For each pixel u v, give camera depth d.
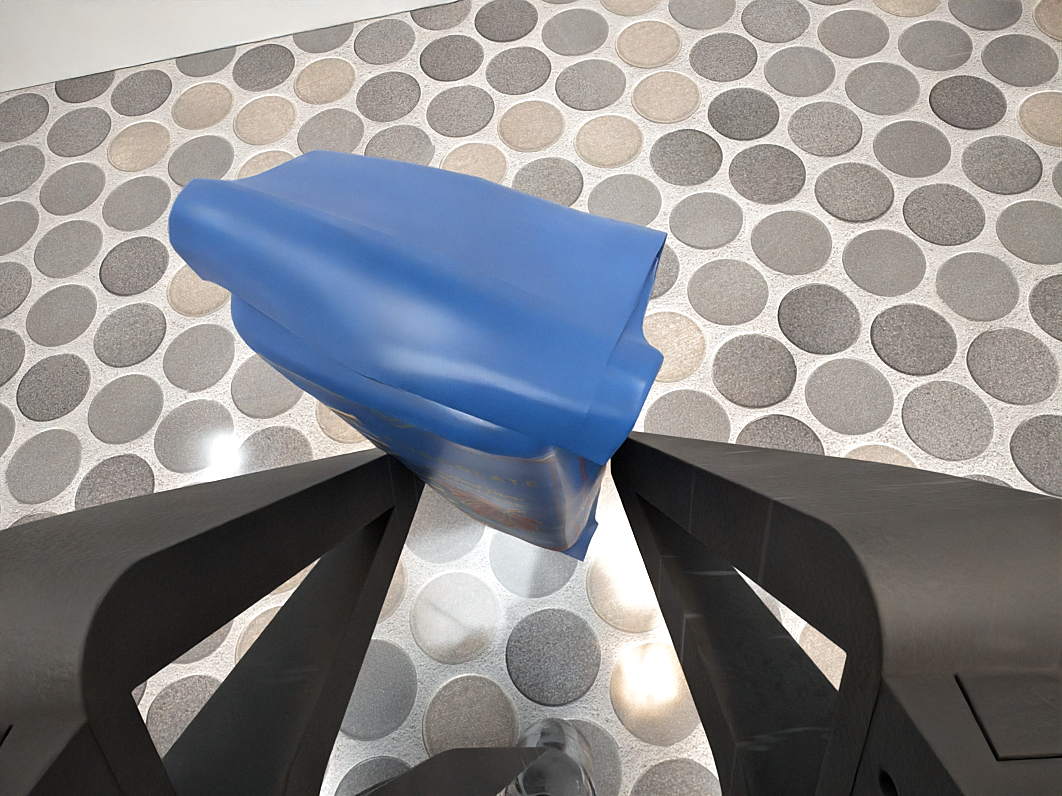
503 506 0.076
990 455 0.310
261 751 0.066
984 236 0.351
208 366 0.361
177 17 0.421
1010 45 0.395
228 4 0.418
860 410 0.323
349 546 0.092
